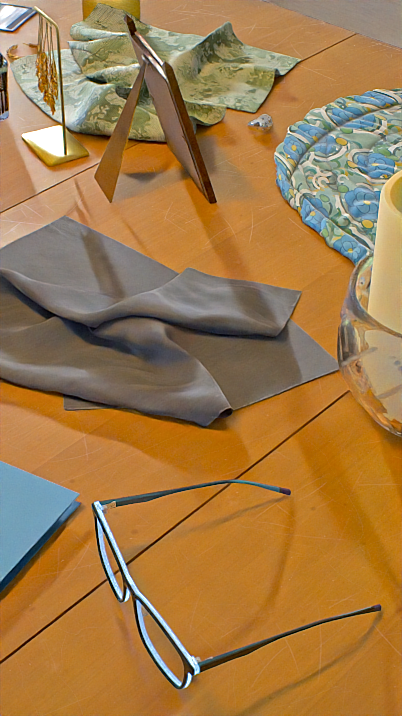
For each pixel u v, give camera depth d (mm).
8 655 715
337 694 694
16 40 1382
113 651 717
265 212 1097
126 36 1315
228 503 812
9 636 725
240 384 907
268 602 746
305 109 1253
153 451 851
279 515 804
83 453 849
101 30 1352
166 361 912
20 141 1197
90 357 918
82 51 1310
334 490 822
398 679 702
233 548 781
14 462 842
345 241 1049
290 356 933
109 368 905
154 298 943
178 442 859
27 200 1111
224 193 1122
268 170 1156
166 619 736
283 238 1064
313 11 2714
